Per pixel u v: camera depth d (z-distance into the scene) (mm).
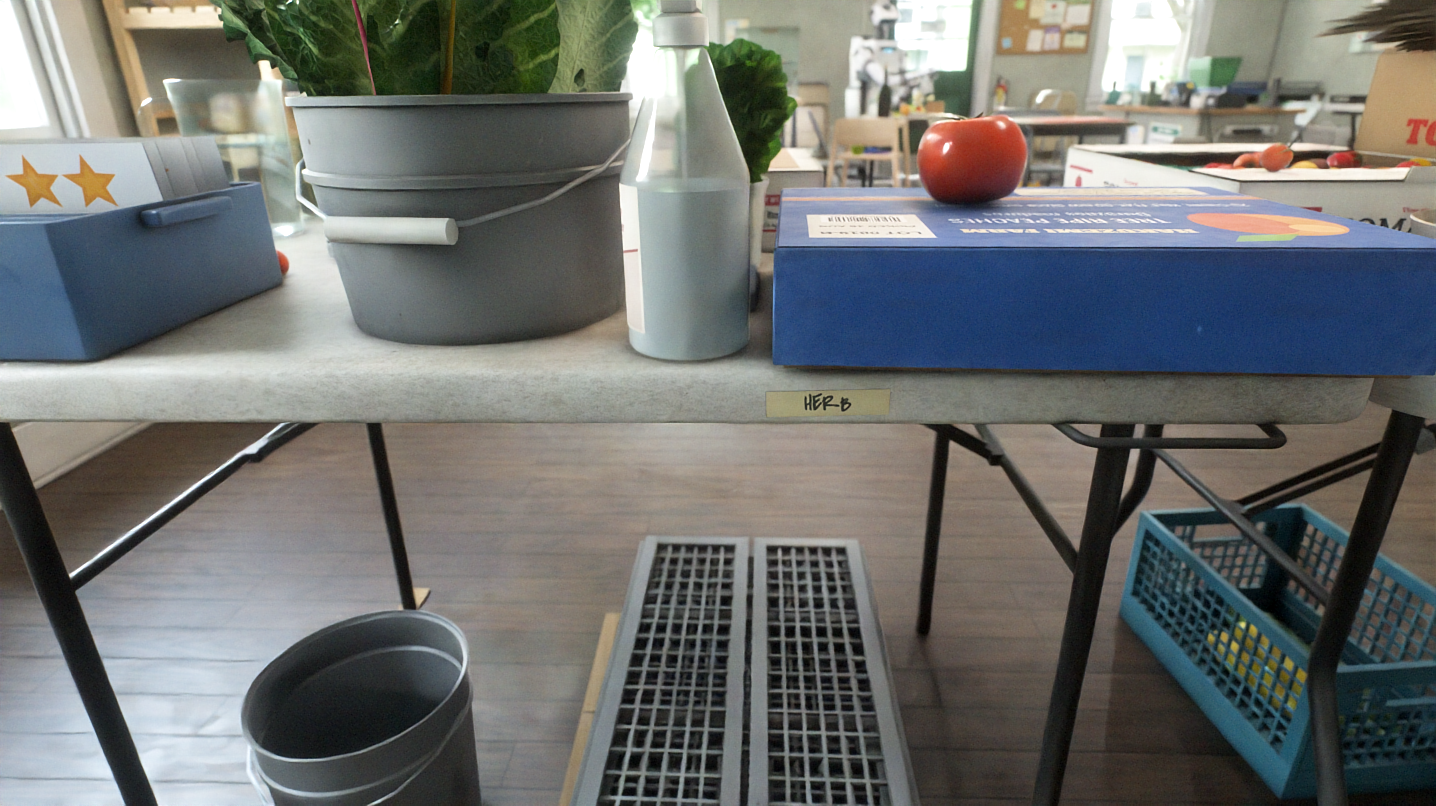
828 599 1210
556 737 1161
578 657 1325
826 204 646
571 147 548
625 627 1141
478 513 1783
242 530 1728
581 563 1588
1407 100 944
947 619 1405
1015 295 473
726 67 709
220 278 673
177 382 540
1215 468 1940
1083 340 480
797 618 1161
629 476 1944
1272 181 725
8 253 520
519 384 531
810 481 1906
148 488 1920
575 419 540
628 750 933
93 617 1445
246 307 685
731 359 534
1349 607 769
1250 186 706
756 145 758
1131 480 1888
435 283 549
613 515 1766
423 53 489
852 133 4446
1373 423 2181
